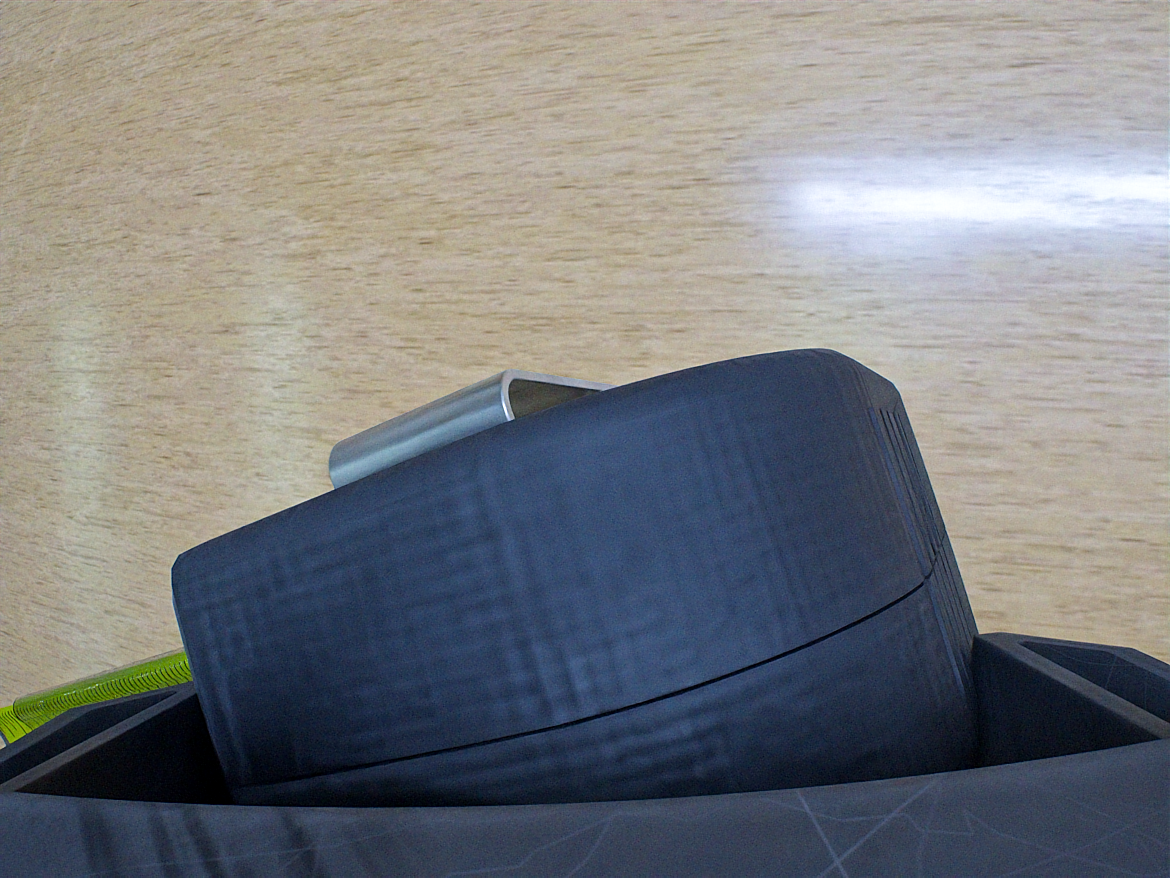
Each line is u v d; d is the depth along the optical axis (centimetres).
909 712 6.8
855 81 13.3
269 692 7.5
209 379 18.7
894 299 13.1
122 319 19.9
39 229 21.5
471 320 16.0
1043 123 12.2
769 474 6.8
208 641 7.8
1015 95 12.3
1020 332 12.4
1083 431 12.0
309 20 17.7
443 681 6.8
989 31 12.5
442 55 16.4
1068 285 12.1
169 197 19.3
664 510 6.5
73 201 20.9
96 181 20.5
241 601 7.6
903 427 10.7
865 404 7.9
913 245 13.0
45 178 21.4
